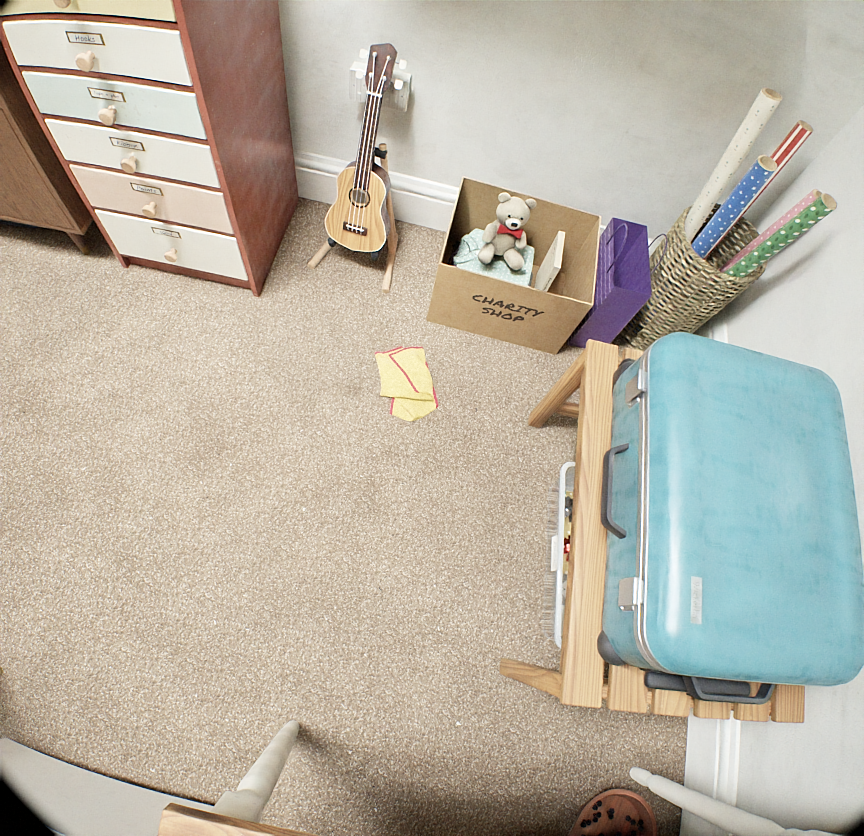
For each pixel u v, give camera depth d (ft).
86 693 3.232
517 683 3.765
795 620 2.177
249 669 3.505
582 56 3.547
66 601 3.444
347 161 4.811
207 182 3.432
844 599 2.251
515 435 4.575
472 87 3.929
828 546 2.354
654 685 2.520
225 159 3.307
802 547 2.318
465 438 4.484
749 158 4.023
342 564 3.905
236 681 3.458
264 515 3.951
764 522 2.337
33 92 2.828
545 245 5.081
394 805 3.302
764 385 2.673
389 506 4.140
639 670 2.643
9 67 2.760
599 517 2.953
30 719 3.073
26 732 3.028
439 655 3.759
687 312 4.435
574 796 3.494
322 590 3.806
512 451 4.509
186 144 3.137
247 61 3.205
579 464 3.092
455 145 4.464
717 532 2.289
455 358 4.787
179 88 2.761
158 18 2.357
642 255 4.519
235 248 4.076
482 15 3.398
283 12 3.552
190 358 4.355
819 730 2.691
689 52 3.357
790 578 2.245
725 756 3.317
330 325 4.707
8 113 2.929
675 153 4.137
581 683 2.573
